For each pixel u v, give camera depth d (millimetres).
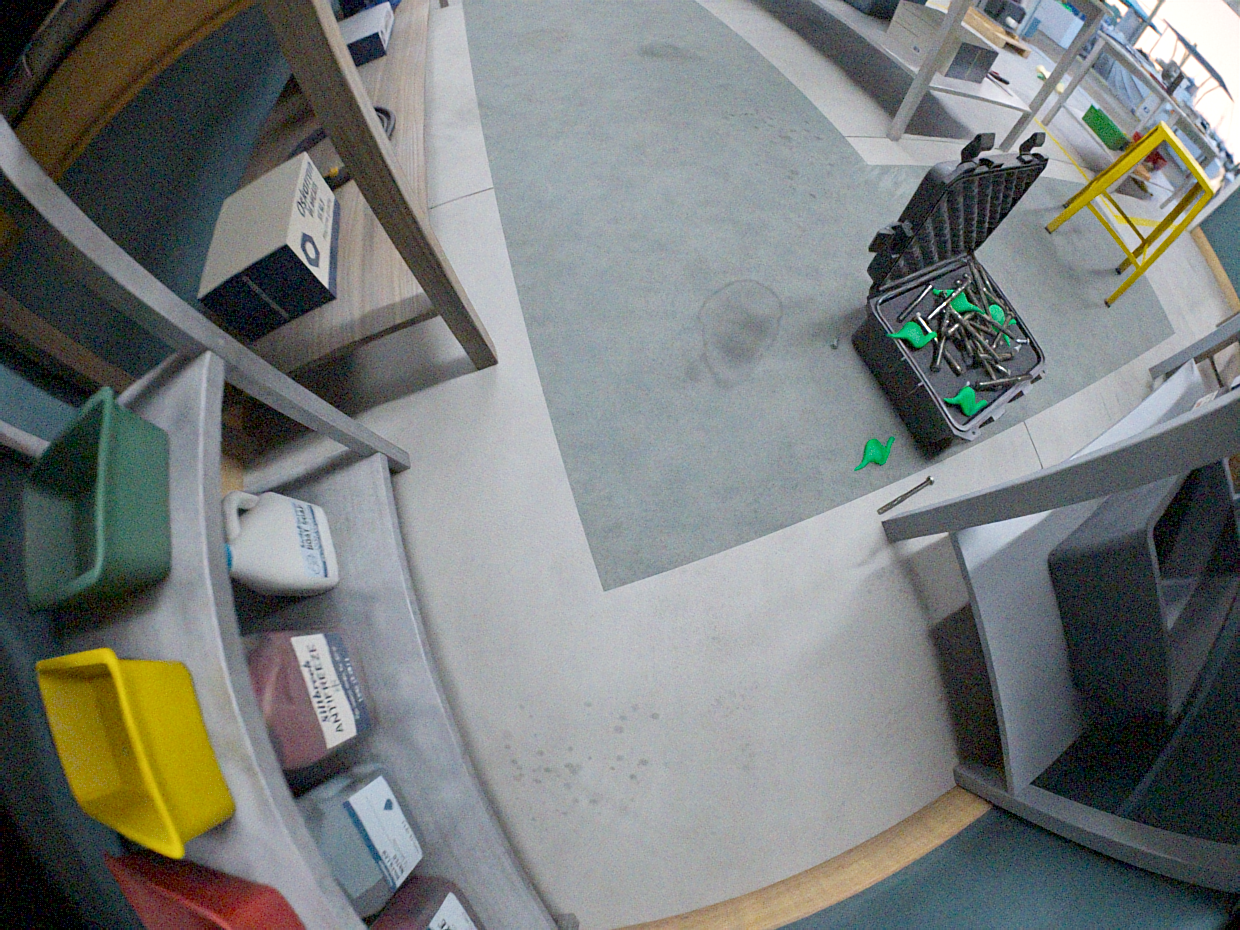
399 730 542
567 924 513
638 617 726
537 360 844
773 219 974
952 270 826
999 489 476
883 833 606
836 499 796
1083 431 875
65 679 136
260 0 127
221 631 235
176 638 221
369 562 611
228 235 479
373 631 582
